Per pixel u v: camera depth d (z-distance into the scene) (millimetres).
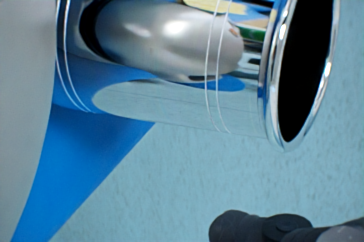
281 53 296
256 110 314
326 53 372
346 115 673
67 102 363
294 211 760
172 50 316
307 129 359
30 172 271
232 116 323
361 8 612
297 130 355
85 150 473
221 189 790
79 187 476
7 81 242
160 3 316
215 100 319
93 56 331
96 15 326
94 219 912
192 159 786
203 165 784
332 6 362
